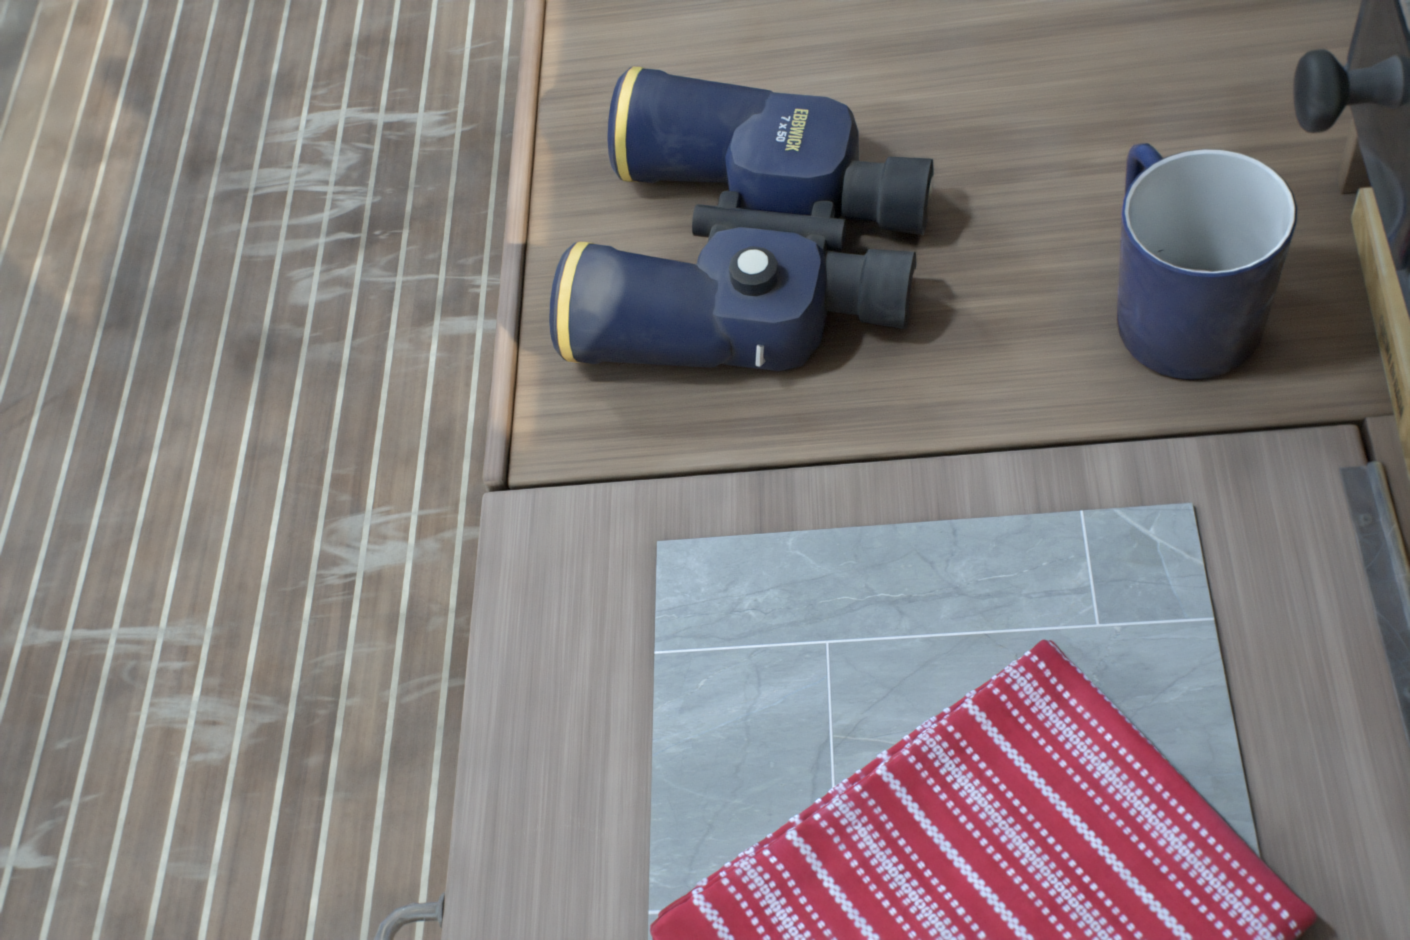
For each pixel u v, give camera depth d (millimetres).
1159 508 802
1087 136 939
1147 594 779
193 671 1783
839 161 896
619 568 837
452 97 2198
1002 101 965
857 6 1027
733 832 749
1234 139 920
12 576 1891
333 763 1695
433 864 1618
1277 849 709
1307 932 689
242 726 1736
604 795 772
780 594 811
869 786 730
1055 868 706
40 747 1764
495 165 2118
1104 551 794
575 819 768
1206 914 684
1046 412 845
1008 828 718
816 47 1014
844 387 874
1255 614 767
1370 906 691
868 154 960
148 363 2032
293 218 2126
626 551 842
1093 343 863
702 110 920
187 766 1722
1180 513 799
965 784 731
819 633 796
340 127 2202
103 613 1843
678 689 792
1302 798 719
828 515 834
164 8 2393
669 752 775
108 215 2183
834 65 1003
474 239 2055
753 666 792
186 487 1919
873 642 788
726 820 753
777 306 844
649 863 751
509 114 2163
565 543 851
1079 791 722
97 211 2190
